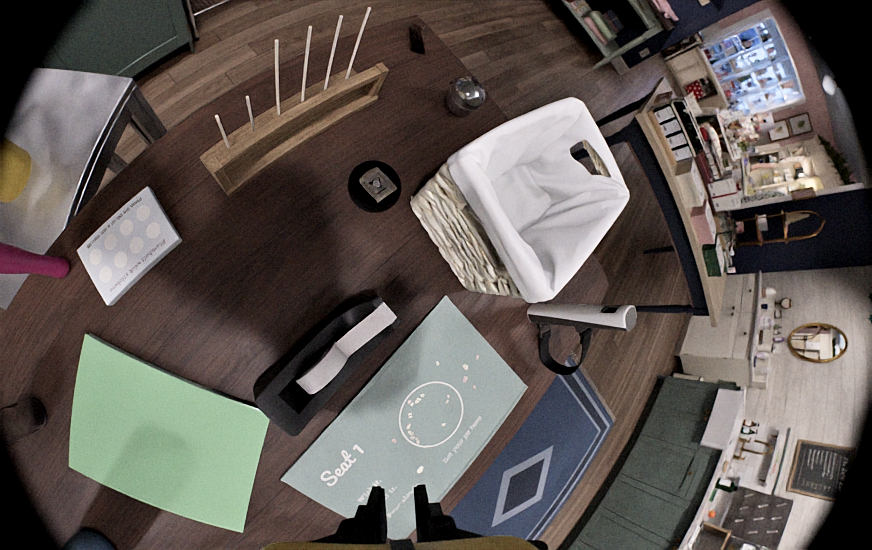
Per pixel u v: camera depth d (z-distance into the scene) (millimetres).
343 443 304
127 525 178
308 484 282
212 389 249
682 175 1048
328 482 292
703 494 1307
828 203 1392
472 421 376
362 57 327
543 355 436
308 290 299
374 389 322
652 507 1529
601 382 1943
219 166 208
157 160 225
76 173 232
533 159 376
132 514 185
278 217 286
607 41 1952
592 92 2128
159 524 199
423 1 1417
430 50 373
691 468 1521
